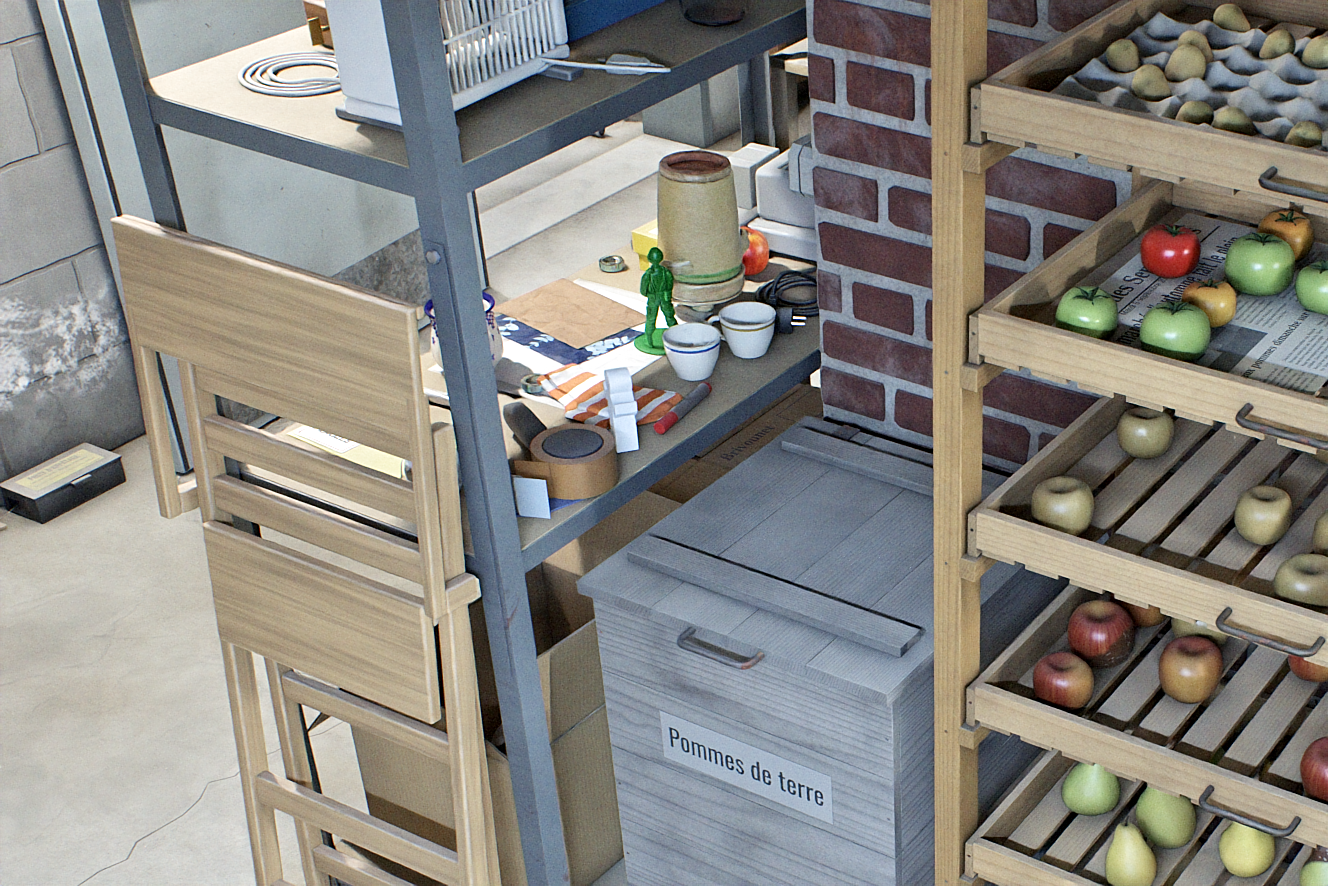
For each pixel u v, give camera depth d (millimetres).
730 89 5421
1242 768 2185
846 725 2340
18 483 3785
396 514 2317
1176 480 2241
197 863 3009
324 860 2775
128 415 4013
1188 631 2335
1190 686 2252
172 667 3414
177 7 3629
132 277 2294
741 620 2366
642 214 5028
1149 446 2253
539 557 2404
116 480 3890
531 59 2276
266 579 2442
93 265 3842
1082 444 2285
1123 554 2028
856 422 2808
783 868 2539
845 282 2690
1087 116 1787
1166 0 2124
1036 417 2635
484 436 2247
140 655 3441
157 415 2388
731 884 2612
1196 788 2129
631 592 2411
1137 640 2382
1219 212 2275
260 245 3955
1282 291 2094
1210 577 2078
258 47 2368
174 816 3097
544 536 2401
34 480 3795
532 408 2659
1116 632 2289
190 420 2418
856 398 2781
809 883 2527
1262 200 1743
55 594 3587
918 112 2494
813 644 2329
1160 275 2120
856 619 2348
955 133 1860
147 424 2393
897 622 2344
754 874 2576
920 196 2551
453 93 2180
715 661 2402
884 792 2366
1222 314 2015
